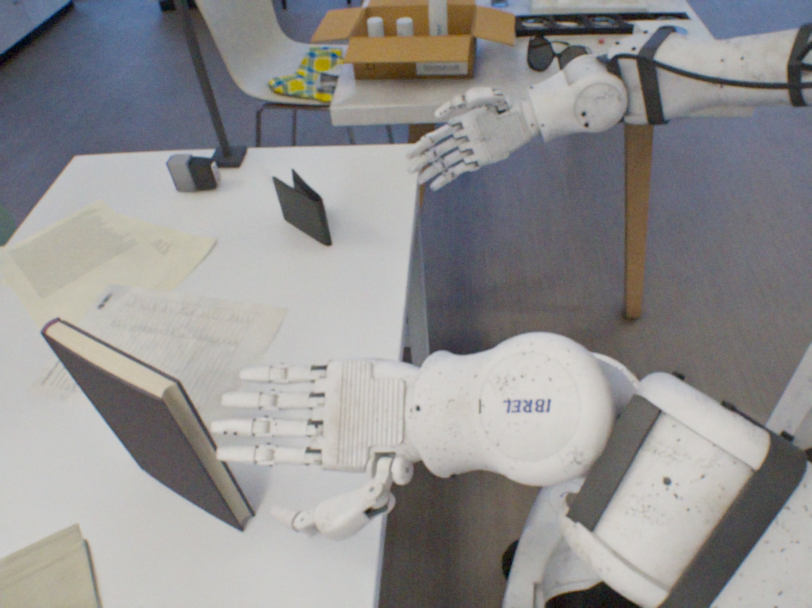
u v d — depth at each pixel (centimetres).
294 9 363.9
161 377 47.4
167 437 51.3
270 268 91.0
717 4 327.9
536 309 177.2
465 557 129.0
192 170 103.1
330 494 64.7
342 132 256.4
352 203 100.9
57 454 70.7
